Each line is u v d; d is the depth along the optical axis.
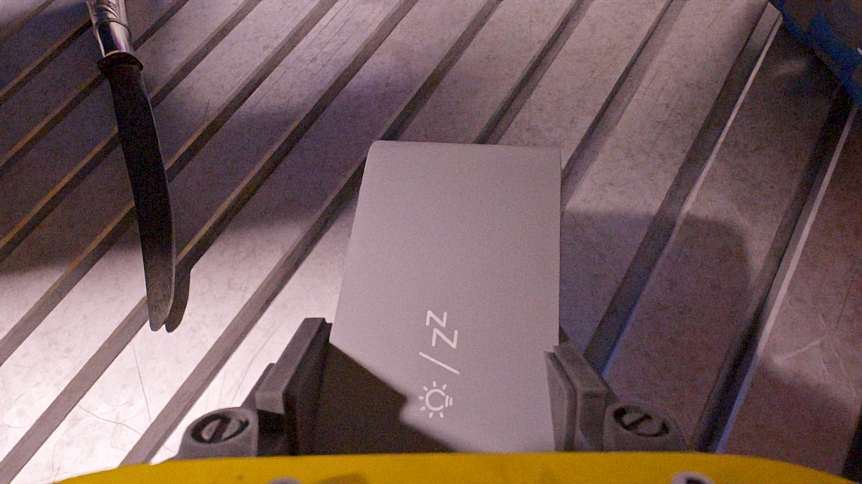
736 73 0.241
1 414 0.198
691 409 0.170
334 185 0.226
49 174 0.249
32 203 0.242
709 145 0.226
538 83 0.238
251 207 0.227
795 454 0.161
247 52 0.270
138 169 0.234
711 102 0.222
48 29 0.297
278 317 0.202
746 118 0.217
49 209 0.246
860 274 0.183
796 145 0.208
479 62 0.248
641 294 0.191
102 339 0.207
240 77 0.262
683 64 0.233
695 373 0.175
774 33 0.235
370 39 0.265
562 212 0.209
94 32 0.269
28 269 0.226
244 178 0.234
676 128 0.218
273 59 0.270
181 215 0.229
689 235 0.197
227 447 0.074
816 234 0.191
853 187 0.198
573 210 0.207
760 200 0.200
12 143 0.261
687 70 0.231
